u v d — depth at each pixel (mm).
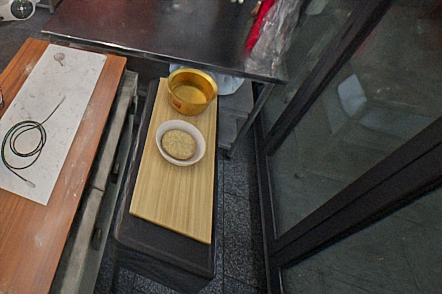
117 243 805
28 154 1057
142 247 781
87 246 899
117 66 1374
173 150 931
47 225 885
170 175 901
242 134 1624
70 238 913
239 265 1415
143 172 914
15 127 1145
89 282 1120
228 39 1483
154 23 1620
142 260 817
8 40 2839
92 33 1587
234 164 1789
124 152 1534
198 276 733
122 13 1711
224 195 1659
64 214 905
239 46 1439
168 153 935
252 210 1592
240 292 1341
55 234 865
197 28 1564
